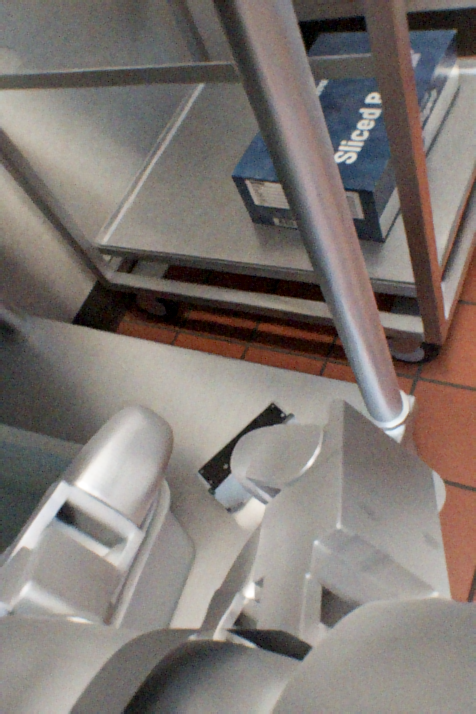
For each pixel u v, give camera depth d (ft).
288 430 0.447
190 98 3.946
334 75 1.847
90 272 3.770
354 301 1.570
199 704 0.224
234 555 2.081
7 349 2.994
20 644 0.303
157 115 4.039
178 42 4.089
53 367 2.828
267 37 0.999
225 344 3.659
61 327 2.951
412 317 2.766
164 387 2.556
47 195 3.063
